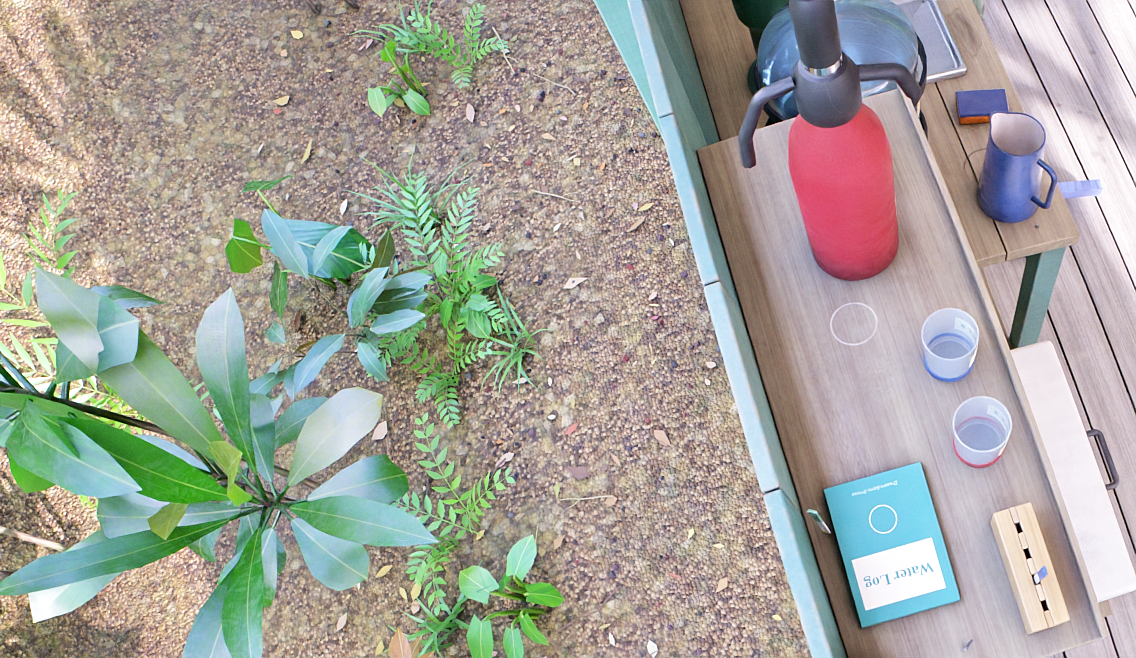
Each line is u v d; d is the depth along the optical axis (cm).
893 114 85.2
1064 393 161.9
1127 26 233.5
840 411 84.2
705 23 143.1
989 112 139.2
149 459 127.8
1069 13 233.6
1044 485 84.0
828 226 72.7
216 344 133.0
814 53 51.7
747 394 72.1
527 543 229.8
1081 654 227.7
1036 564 79.2
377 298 220.1
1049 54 233.1
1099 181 222.9
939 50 142.5
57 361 131.7
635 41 141.2
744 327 83.1
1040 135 125.0
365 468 183.5
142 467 127.6
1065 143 232.1
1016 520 79.3
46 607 151.4
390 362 237.0
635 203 249.5
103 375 129.4
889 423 84.2
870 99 85.3
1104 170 231.8
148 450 126.7
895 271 84.7
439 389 244.8
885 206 72.6
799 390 84.3
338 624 242.9
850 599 83.7
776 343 84.4
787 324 84.5
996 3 233.7
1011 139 130.5
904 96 84.1
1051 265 153.9
